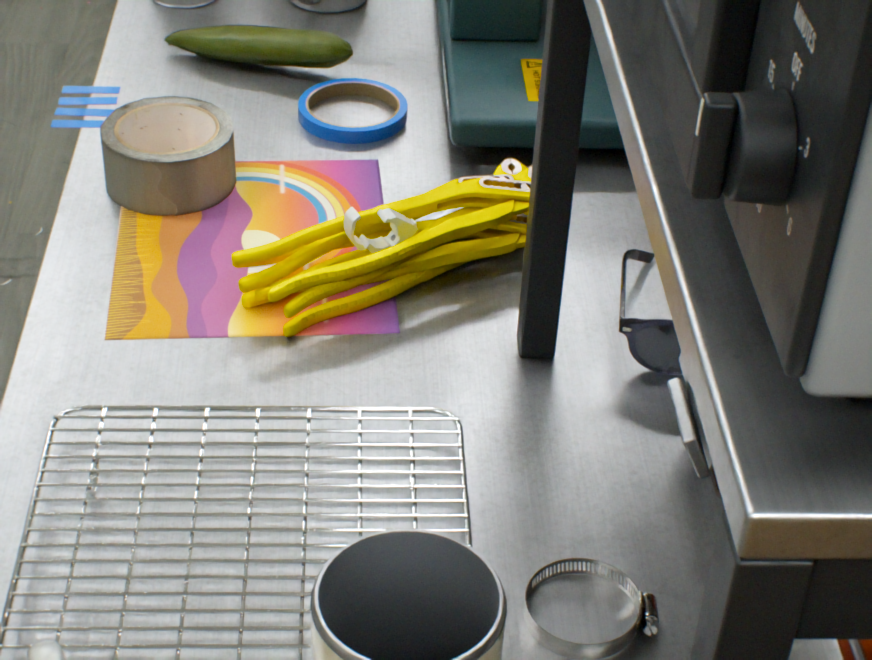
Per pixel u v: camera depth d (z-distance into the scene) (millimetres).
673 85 562
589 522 914
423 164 1240
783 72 462
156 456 921
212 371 1016
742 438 474
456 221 1086
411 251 1067
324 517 909
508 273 1120
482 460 955
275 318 1065
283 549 887
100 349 1031
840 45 408
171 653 822
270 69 1362
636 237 1165
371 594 607
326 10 1454
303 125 1279
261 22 1437
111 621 838
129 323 1055
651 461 960
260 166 1228
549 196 961
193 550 884
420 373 1022
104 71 1348
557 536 903
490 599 581
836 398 492
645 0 616
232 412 983
